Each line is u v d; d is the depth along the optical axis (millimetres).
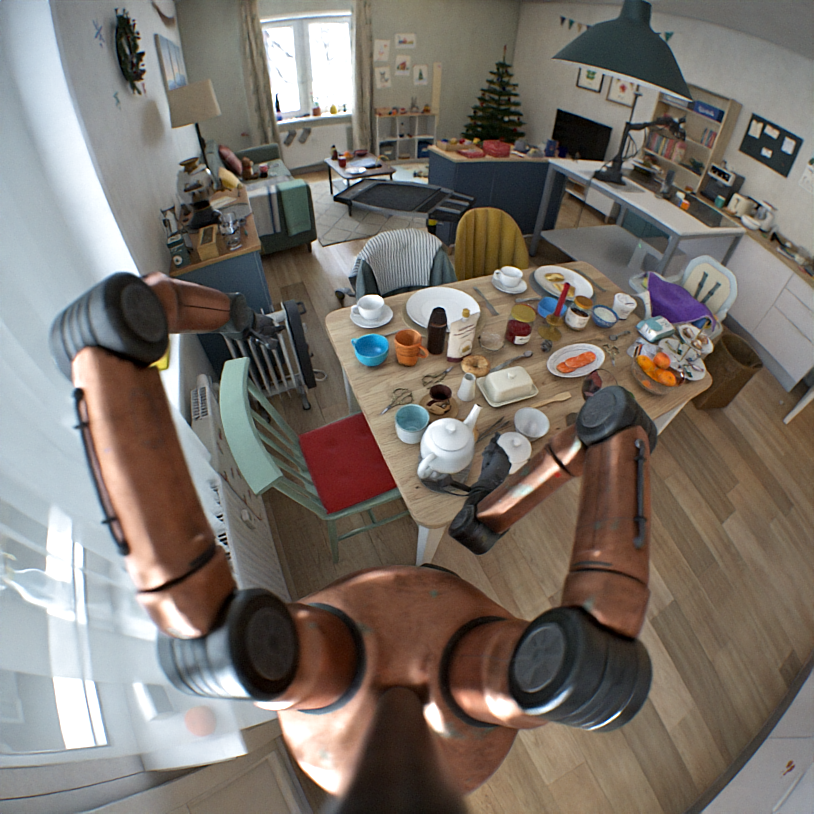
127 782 360
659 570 1446
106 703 451
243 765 739
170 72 1633
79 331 233
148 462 254
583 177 2114
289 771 964
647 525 343
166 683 539
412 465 925
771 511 1586
